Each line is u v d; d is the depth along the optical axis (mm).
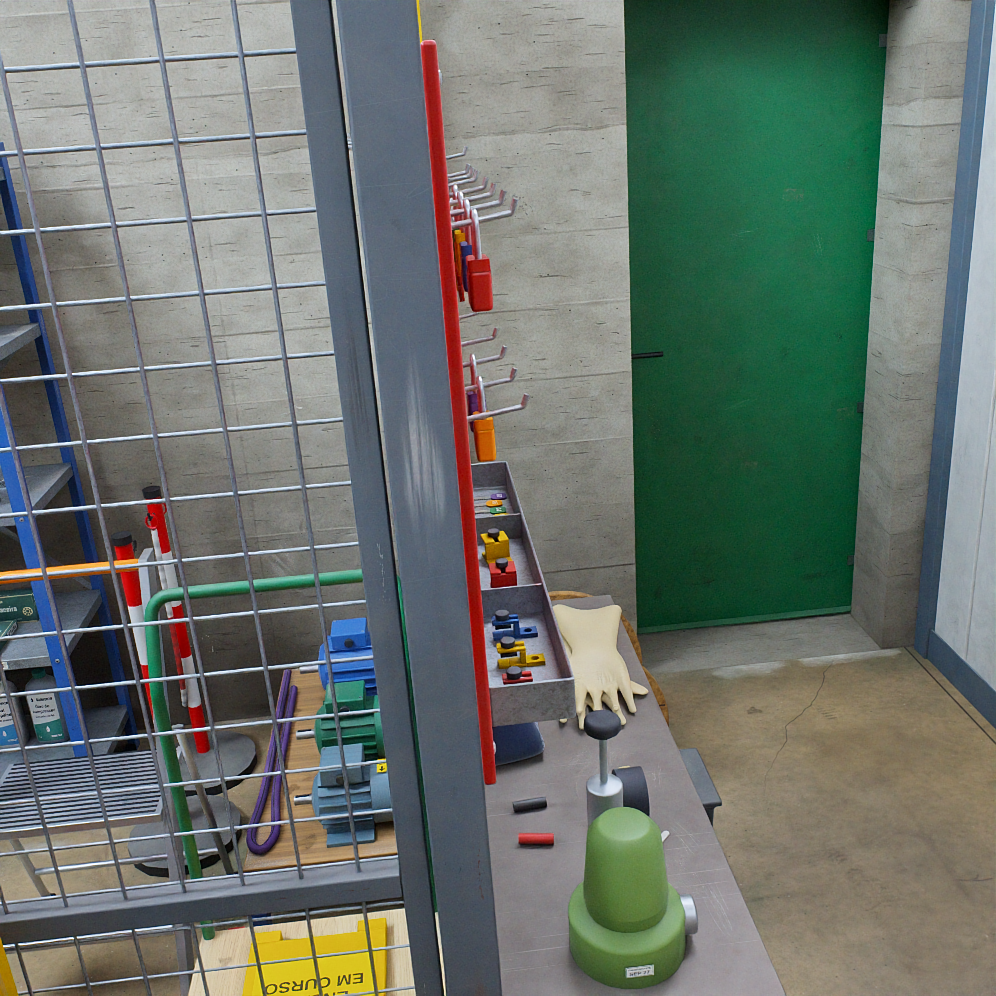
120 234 2746
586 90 2728
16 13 2540
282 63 2636
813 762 2889
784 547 3598
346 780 847
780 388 3388
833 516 3573
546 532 3169
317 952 2062
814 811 2694
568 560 3210
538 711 979
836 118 3100
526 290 2900
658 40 2976
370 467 744
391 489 739
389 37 634
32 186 2683
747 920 1161
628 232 2870
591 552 3207
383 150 656
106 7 2554
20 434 2909
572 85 2720
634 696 1610
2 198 2610
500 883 1243
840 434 3466
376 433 735
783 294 3277
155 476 2990
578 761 1462
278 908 875
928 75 2796
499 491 1568
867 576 3490
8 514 745
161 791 834
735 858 2550
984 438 2892
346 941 2084
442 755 821
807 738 2996
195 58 651
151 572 2179
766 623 3654
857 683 3251
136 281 2792
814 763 2884
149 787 836
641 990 1081
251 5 2583
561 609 1821
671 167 3106
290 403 731
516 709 976
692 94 3037
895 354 3128
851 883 2444
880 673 3297
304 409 2961
